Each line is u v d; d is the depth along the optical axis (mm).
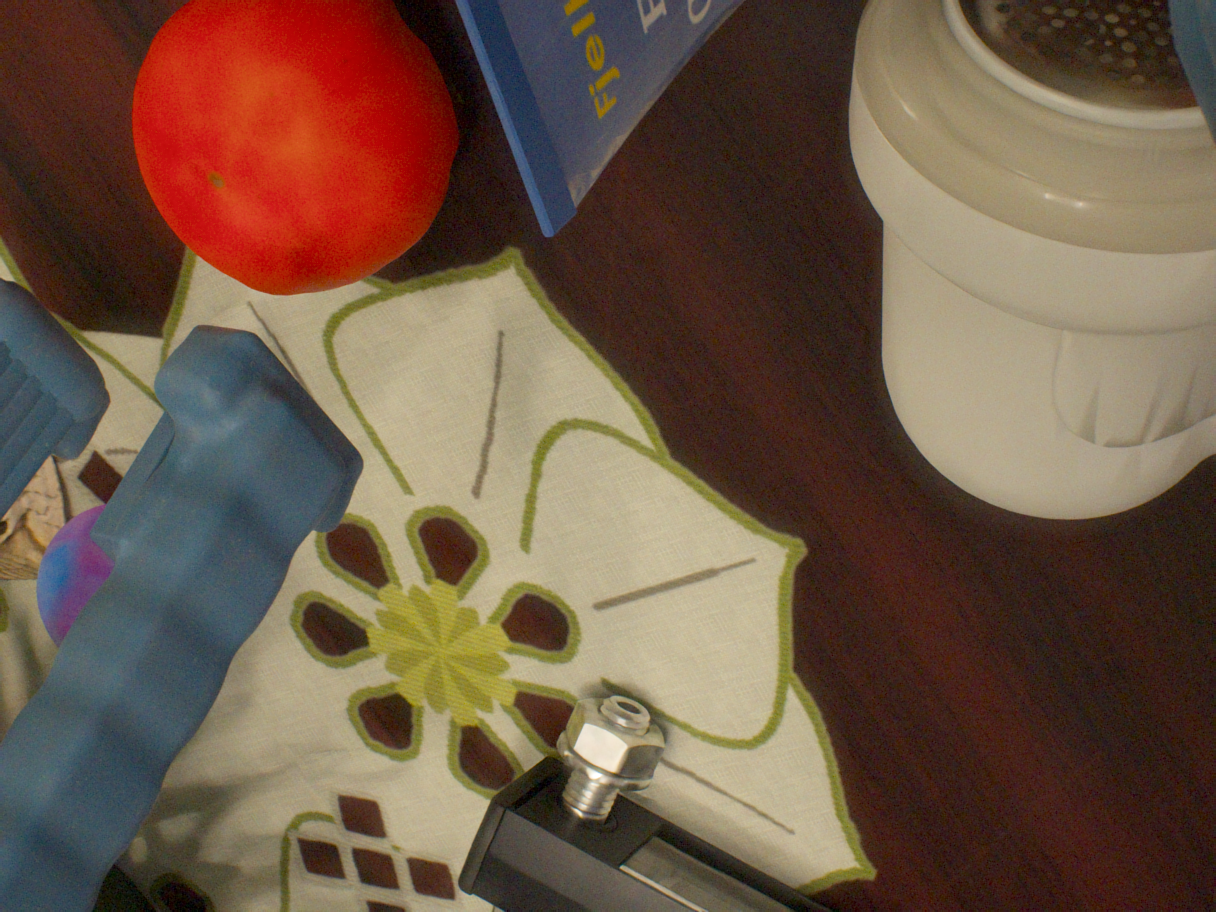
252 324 562
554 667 566
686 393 520
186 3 533
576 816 554
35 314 495
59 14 549
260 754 622
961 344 413
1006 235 384
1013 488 428
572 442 537
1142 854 519
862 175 407
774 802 555
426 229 494
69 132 563
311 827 625
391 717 597
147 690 428
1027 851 532
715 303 507
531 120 355
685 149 495
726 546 531
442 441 552
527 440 542
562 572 554
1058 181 388
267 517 445
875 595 521
